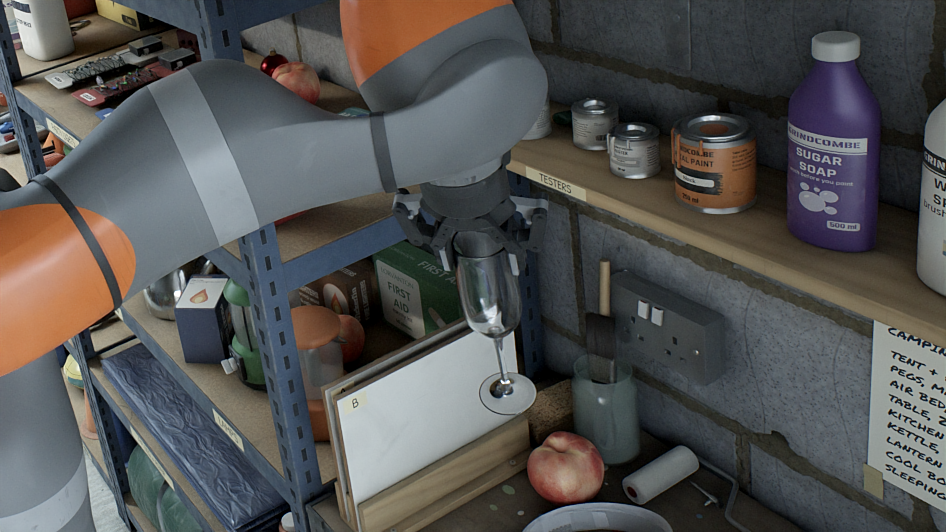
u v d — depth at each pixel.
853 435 1.105
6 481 0.770
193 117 0.726
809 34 1.001
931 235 0.837
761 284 1.150
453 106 0.700
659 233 1.265
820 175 0.912
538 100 0.729
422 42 0.723
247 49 2.151
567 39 1.300
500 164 0.828
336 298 1.743
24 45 2.415
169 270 0.748
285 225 1.392
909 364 1.015
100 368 2.455
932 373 0.997
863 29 0.951
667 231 1.036
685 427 1.333
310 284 1.798
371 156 0.713
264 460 1.497
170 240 0.722
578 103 1.218
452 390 1.323
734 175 1.007
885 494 1.092
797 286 0.917
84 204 0.698
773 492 1.233
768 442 1.215
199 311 1.703
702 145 1.006
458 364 1.317
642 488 1.266
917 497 1.058
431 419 1.319
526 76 0.711
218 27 1.178
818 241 0.935
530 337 1.528
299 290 1.837
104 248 0.696
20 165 2.751
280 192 0.733
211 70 0.751
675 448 1.311
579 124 1.203
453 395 1.326
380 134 0.705
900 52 0.928
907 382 1.024
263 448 1.517
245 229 0.753
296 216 1.404
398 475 1.317
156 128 0.726
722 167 1.006
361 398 1.257
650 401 1.378
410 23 0.728
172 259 0.735
